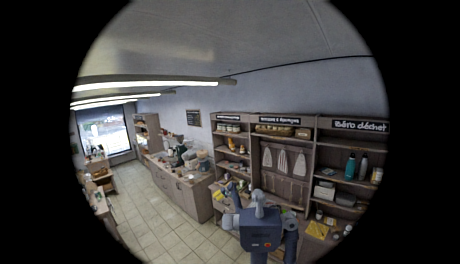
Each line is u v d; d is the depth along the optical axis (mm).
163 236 2177
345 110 1198
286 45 855
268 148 1719
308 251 1269
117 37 519
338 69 1164
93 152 3661
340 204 1172
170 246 1991
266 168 1876
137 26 474
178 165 2866
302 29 618
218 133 2041
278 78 1559
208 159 2688
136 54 776
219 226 2381
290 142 1587
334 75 1198
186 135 3146
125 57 790
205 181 2402
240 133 1917
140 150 4900
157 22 476
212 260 1771
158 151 4034
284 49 938
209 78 1308
